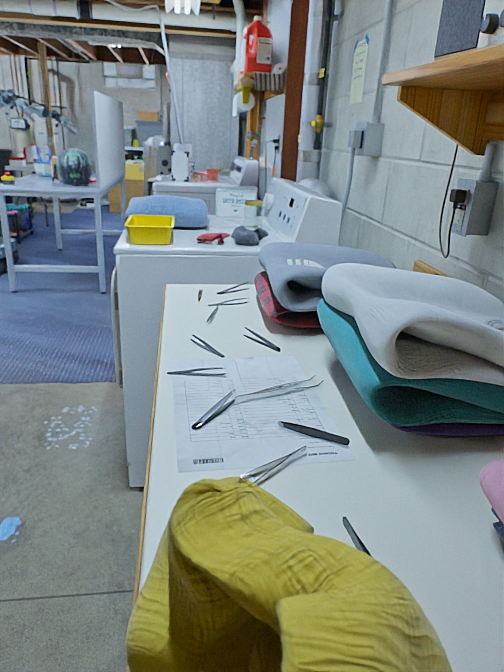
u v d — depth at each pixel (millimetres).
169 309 1061
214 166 4993
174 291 1180
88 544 1620
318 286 946
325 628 251
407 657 271
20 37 6766
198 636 325
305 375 798
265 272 1155
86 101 8207
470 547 475
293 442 623
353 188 1860
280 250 1117
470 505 530
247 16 4057
